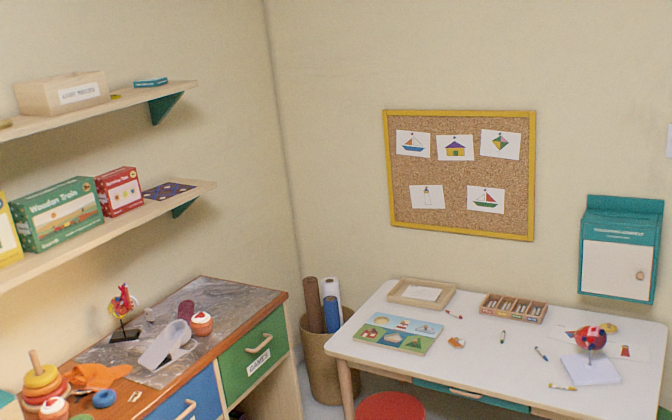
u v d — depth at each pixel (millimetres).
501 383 2022
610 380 1955
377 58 2460
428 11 2283
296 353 3138
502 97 2258
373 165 2656
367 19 2420
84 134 1938
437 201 2543
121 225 1839
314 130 2748
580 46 2060
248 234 2710
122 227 1829
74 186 1773
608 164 2152
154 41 2144
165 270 2299
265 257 2836
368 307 2586
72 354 1981
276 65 2725
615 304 2326
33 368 1718
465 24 2230
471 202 2464
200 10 2320
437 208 2555
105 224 1863
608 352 2111
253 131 2668
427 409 2732
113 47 1999
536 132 2241
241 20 2527
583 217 2157
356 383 2834
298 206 2962
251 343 2079
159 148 2213
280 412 2467
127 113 2074
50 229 1716
